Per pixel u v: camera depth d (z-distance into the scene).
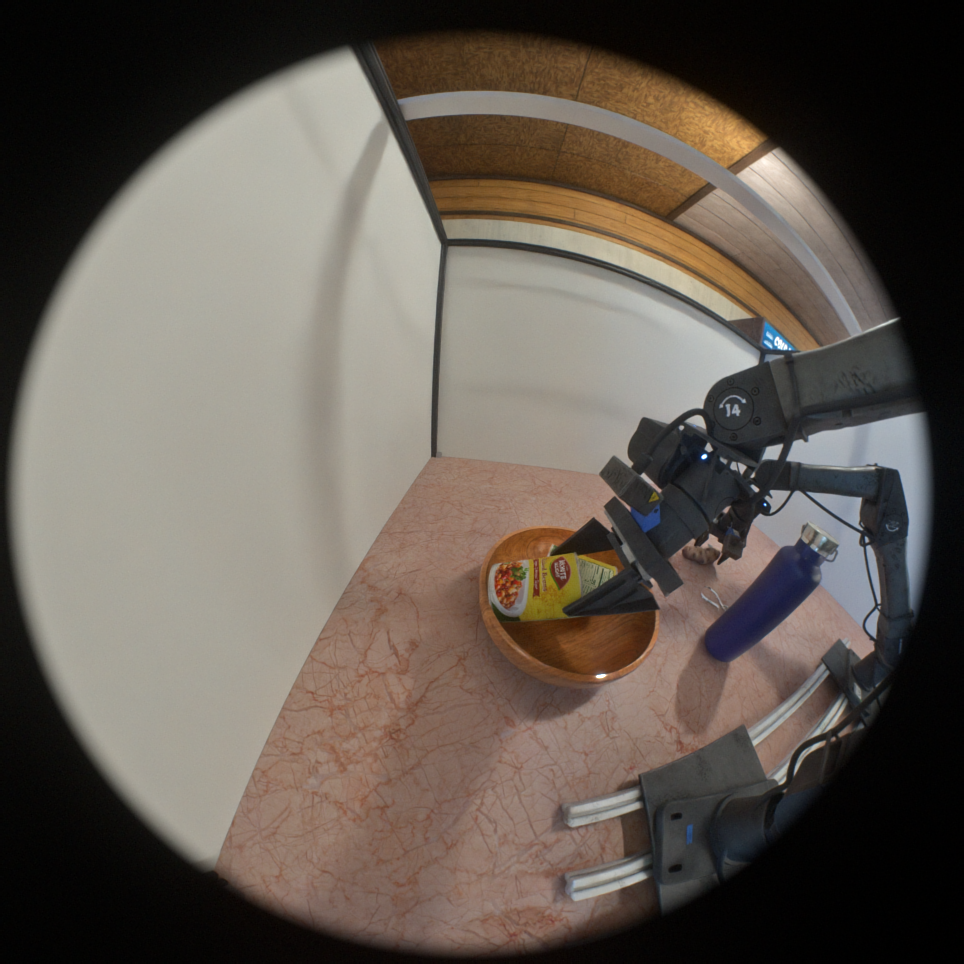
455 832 0.068
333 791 0.082
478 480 0.686
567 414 0.731
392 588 0.320
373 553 0.381
